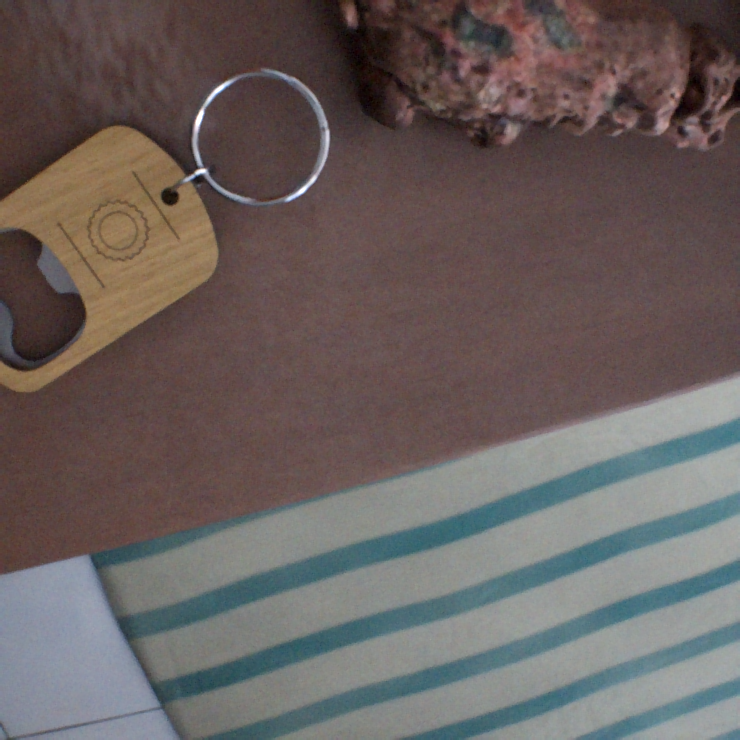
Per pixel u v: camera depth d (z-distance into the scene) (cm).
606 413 22.5
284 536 104.2
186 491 21.6
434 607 110.5
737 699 123.8
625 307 21.6
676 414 105.9
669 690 121.0
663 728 123.5
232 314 20.3
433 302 20.9
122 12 17.9
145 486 21.4
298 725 114.0
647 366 22.2
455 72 16.7
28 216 18.4
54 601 103.9
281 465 21.7
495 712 117.7
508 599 111.6
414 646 112.1
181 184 18.2
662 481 109.0
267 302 20.4
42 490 21.1
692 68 17.7
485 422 22.1
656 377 22.3
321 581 107.1
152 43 18.2
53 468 21.0
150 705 110.6
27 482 21.0
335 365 21.1
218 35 18.3
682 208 20.9
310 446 21.6
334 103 19.1
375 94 17.6
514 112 17.5
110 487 21.3
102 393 20.5
